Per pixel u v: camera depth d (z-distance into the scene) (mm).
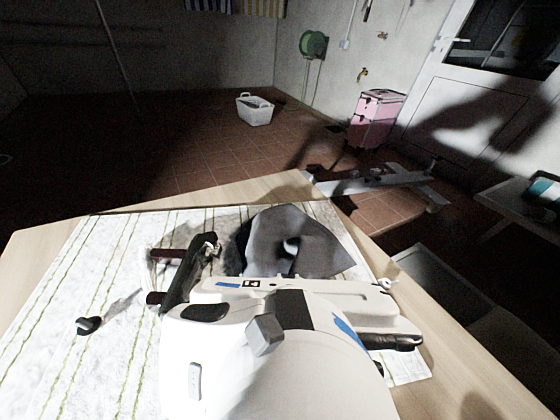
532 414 226
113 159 1874
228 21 3376
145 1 2839
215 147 2183
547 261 1343
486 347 562
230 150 2157
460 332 284
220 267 326
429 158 2132
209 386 112
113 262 320
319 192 499
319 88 3204
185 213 409
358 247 381
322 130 2751
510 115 1569
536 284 1208
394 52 2117
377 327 163
